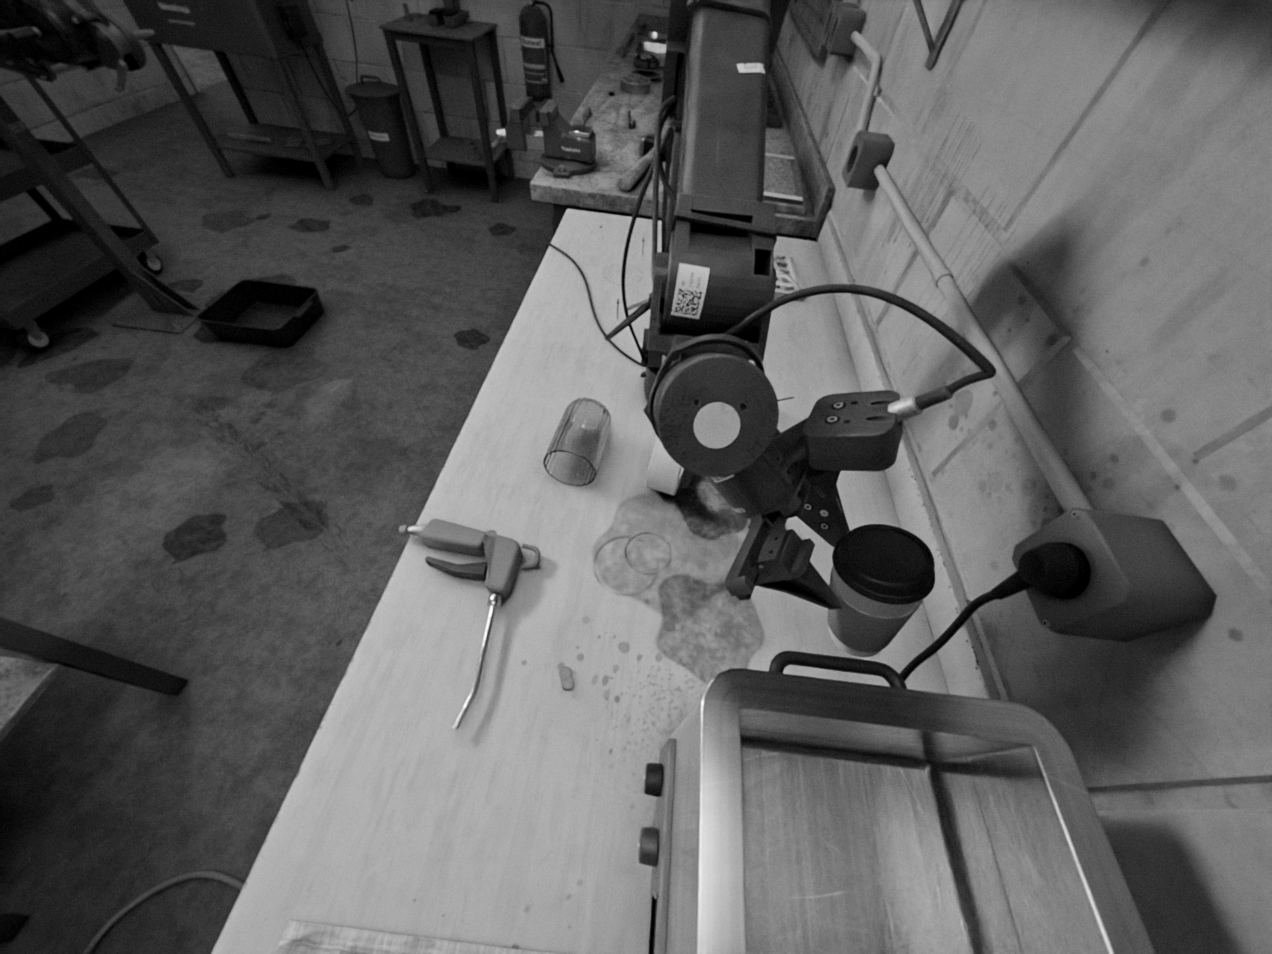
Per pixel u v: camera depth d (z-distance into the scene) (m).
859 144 0.765
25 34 1.123
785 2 0.319
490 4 2.587
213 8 2.266
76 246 2.096
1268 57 0.275
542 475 0.570
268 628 1.283
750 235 0.265
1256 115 0.277
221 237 2.486
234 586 1.346
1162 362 0.311
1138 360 0.327
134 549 1.389
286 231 2.579
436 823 0.356
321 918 0.320
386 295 2.287
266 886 0.327
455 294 2.341
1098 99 0.391
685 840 0.252
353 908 0.324
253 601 1.324
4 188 1.670
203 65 4.237
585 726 0.406
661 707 0.420
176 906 0.939
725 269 0.257
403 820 0.356
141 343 1.934
